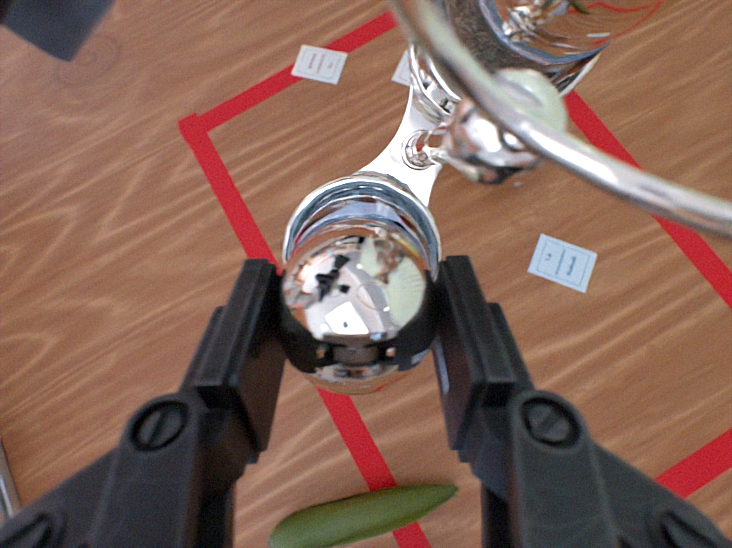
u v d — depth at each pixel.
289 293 0.078
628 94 0.418
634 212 0.389
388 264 0.076
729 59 0.419
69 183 0.443
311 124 0.438
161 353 0.391
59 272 0.419
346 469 0.355
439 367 0.095
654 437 0.343
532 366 0.364
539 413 0.061
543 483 0.052
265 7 0.479
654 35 0.432
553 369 0.362
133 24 0.487
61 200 0.439
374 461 0.355
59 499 0.057
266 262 0.094
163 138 0.447
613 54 0.430
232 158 0.435
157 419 0.062
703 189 0.389
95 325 0.403
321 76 0.449
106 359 0.394
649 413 0.348
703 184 0.390
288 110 0.444
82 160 0.448
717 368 0.352
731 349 0.355
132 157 0.444
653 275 0.374
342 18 0.467
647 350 0.360
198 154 0.439
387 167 0.161
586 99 0.420
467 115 0.053
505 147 0.052
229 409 0.068
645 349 0.360
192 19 0.482
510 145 0.051
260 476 0.359
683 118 0.408
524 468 0.054
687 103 0.411
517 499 0.051
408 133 0.156
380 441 0.358
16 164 0.453
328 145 0.430
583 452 0.056
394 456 0.355
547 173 0.405
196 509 0.054
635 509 0.055
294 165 0.428
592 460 0.055
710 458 0.336
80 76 0.475
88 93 0.469
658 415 0.347
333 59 0.452
